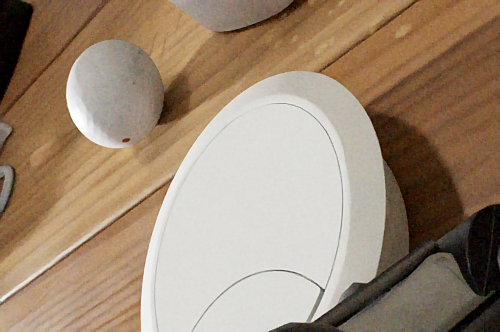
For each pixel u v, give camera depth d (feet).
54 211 1.092
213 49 0.883
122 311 0.824
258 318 0.506
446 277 0.226
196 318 0.563
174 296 0.598
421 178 0.548
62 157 1.147
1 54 1.533
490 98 0.524
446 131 0.545
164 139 0.898
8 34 1.549
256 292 0.518
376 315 0.216
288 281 0.495
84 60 0.850
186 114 0.877
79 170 1.074
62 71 1.301
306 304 0.473
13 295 1.117
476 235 0.230
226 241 0.569
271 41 0.786
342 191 0.487
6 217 1.251
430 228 0.524
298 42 0.745
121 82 0.835
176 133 0.879
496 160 0.500
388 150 0.586
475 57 0.549
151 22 1.064
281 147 0.557
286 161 0.546
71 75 0.860
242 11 0.796
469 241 0.228
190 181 0.645
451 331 0.208
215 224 0.590
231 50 0.848
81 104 0.842
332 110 0.528
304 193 0.516
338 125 0.515
